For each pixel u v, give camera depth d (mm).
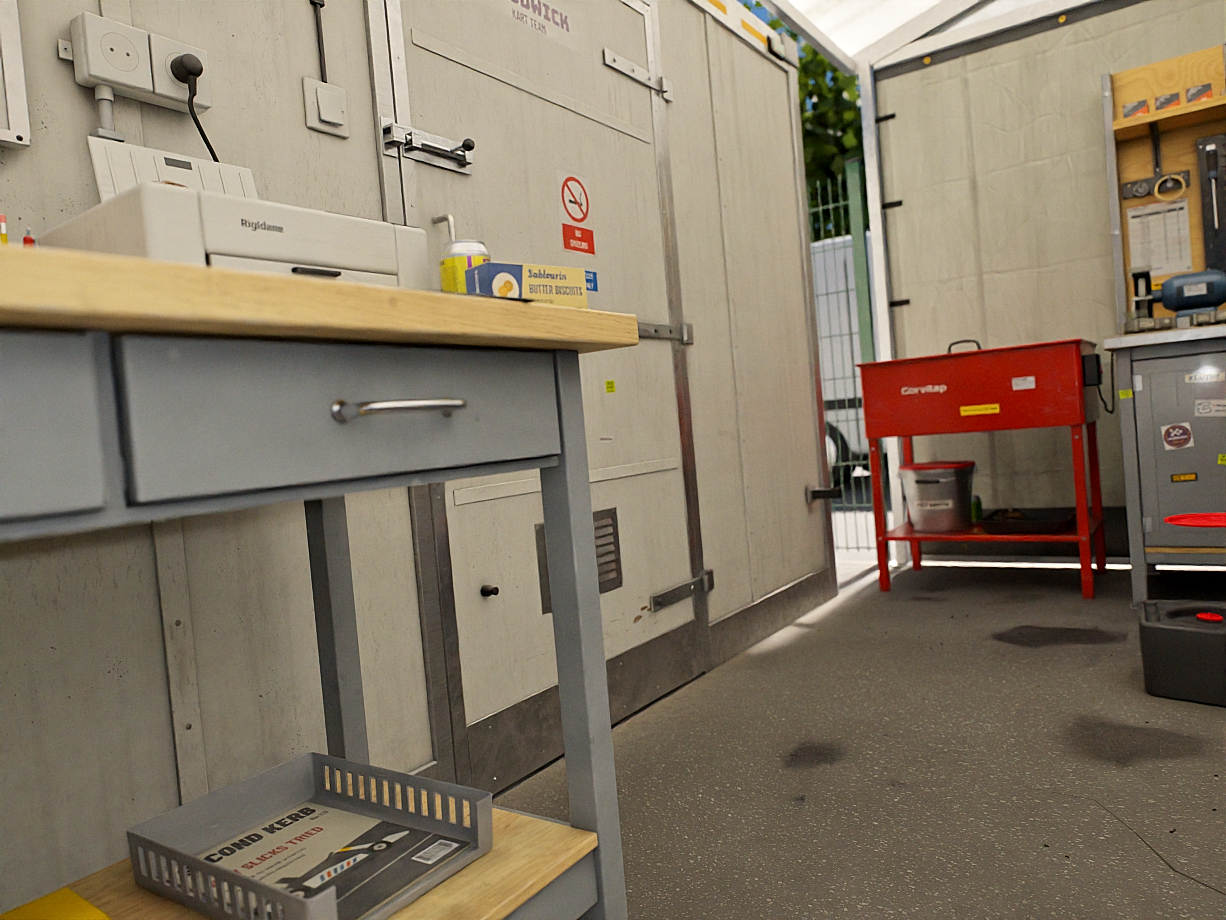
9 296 497
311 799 1188
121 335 631
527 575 1860
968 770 1681
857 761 1769
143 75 1194
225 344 665
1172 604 2135
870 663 2438
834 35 3651
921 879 1311
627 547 2182
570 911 989
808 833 1484
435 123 1708
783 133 3202
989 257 3624
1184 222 3163
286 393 707
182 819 1047
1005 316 3602
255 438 682
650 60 2404
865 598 3274
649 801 1665
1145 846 1349
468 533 1720
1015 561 3623
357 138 1558
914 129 3757
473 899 900
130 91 1193
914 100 3749
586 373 2079
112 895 974
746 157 2923
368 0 1582
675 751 1908
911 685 2217
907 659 2446
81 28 1140
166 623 1219
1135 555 2774
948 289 3719
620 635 2135
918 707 2052
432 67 1710
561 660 1039
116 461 608
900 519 3858
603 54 2218
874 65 3802
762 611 2800
